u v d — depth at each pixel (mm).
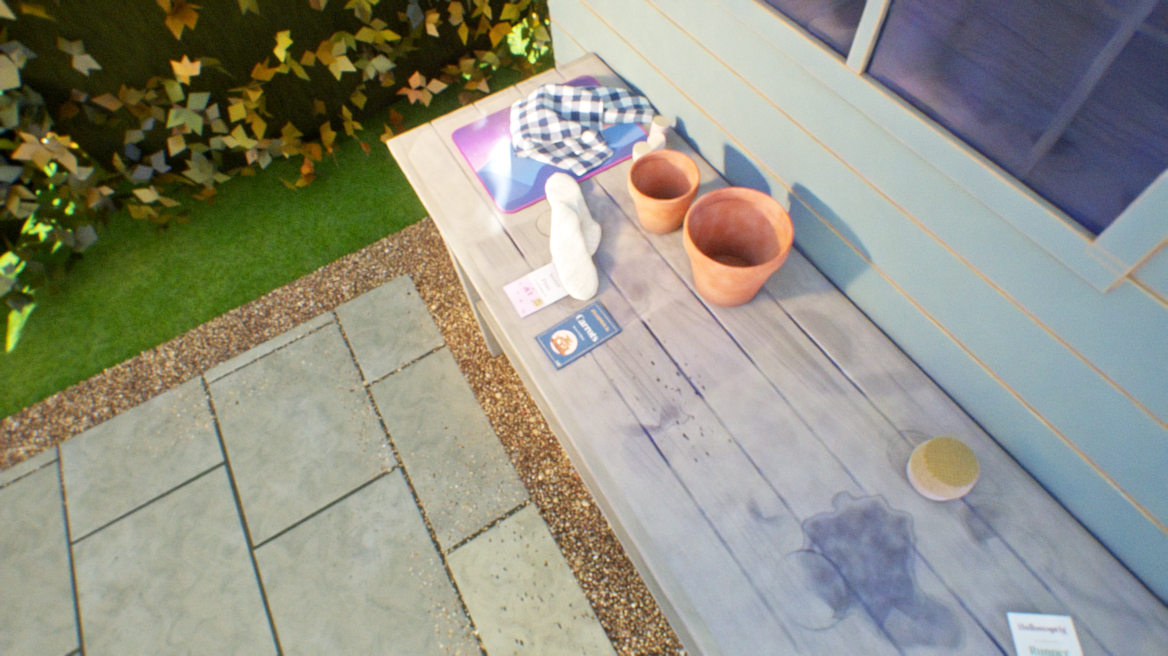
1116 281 613
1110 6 1316
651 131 1210
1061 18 1645
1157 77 1523
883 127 776
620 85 1332
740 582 791
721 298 986
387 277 2201
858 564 794
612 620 1574
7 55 1745
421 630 1582
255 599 1647
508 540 1688
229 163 2341
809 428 906
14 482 1866
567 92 1261
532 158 1210
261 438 1895
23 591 1692
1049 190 1620
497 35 2387
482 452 1829
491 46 2655
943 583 776
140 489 1830
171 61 1810
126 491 1829
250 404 1960
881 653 740
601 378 958
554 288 1052
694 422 911
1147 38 1504
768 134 999
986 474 846
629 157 1208
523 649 1544
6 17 1656
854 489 845
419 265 2229
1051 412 770
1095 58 1620
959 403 905
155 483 1837
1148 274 592
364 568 1672
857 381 930
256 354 2058
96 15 1752
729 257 1059
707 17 992
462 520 1725
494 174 1204
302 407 1944
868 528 817
